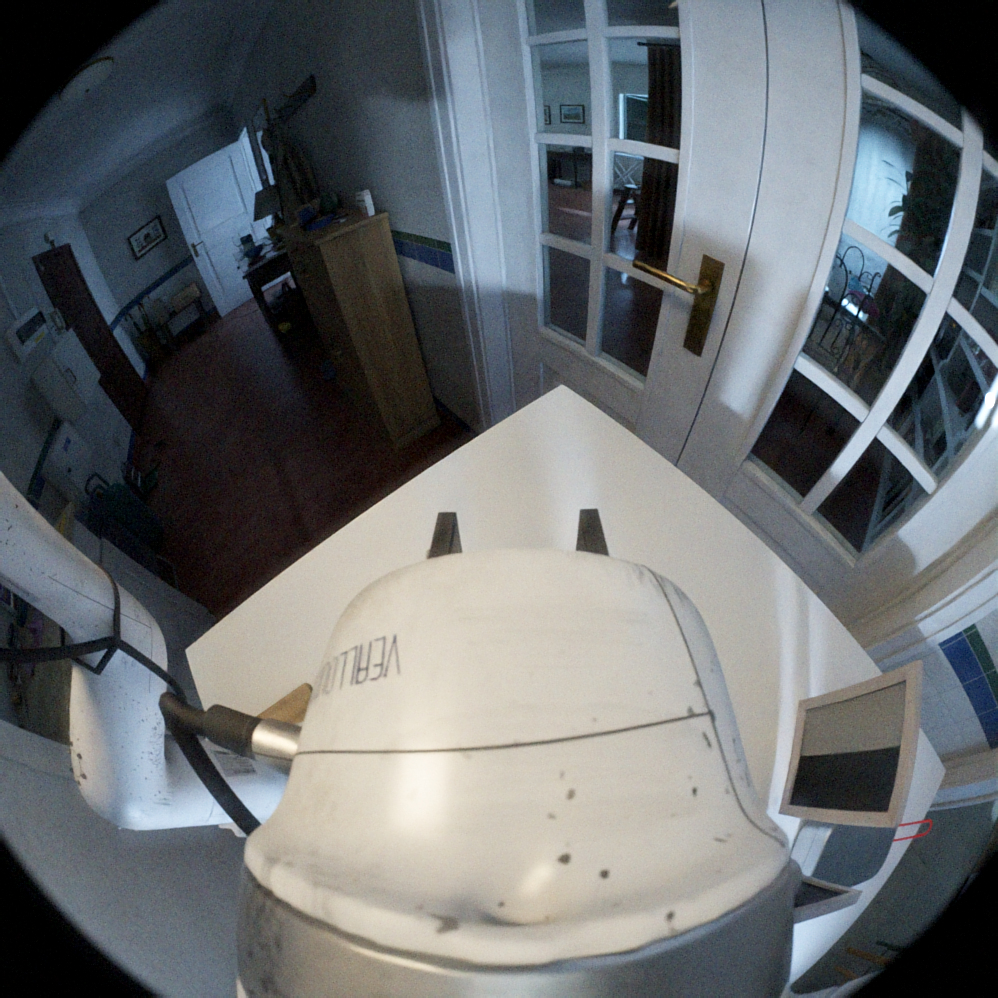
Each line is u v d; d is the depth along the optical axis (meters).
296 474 1.712
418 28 0.289
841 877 0.106
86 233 1.188
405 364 1.455
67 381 0.945
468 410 1.486
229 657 0.391
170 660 0.792
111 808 0.063
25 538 0.058
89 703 0.091
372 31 0.332
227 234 2.579
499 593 0.051
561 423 0.564
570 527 0.468
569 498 0.491
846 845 0.136
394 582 0.059
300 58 0.513
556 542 0.459
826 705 0.255
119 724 0.102
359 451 1.752
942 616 0.269
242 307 3.242
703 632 0.054
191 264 2.622
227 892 0.289
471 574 0.055
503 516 0.484
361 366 1.338
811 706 0.278
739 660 0.353
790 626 0.362
